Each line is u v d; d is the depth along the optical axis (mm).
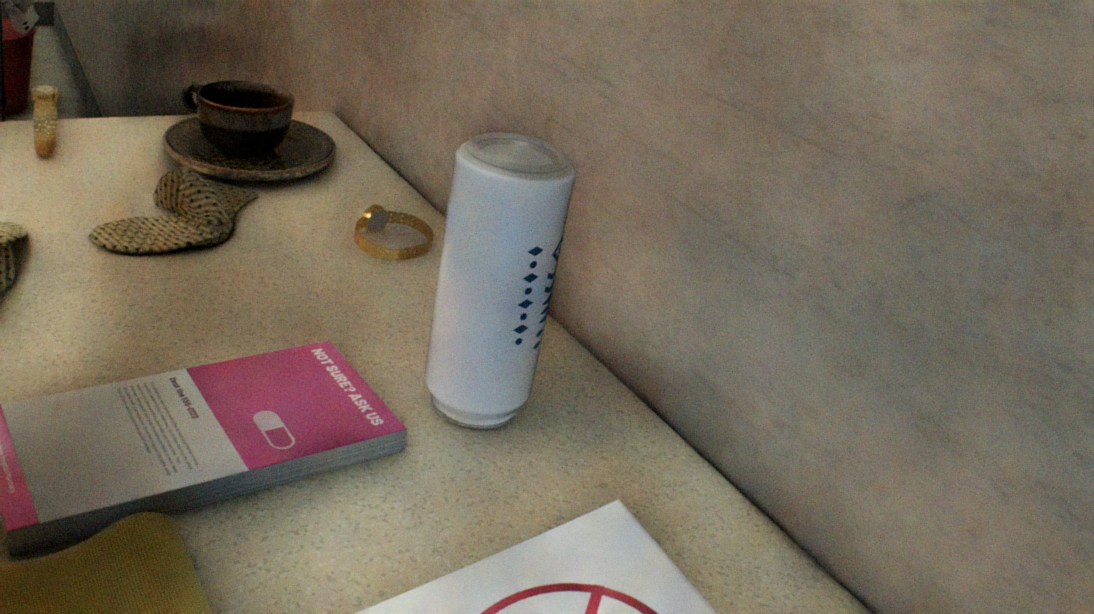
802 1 470
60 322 557
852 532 479
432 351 537
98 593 370
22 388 492
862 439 468
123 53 2218
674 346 586
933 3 406
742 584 469
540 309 522
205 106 795
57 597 365
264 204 769
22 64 2716
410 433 532
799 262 493
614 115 611
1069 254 366
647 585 388
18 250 624
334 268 692
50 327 550
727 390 549
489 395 531
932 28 408
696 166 551
